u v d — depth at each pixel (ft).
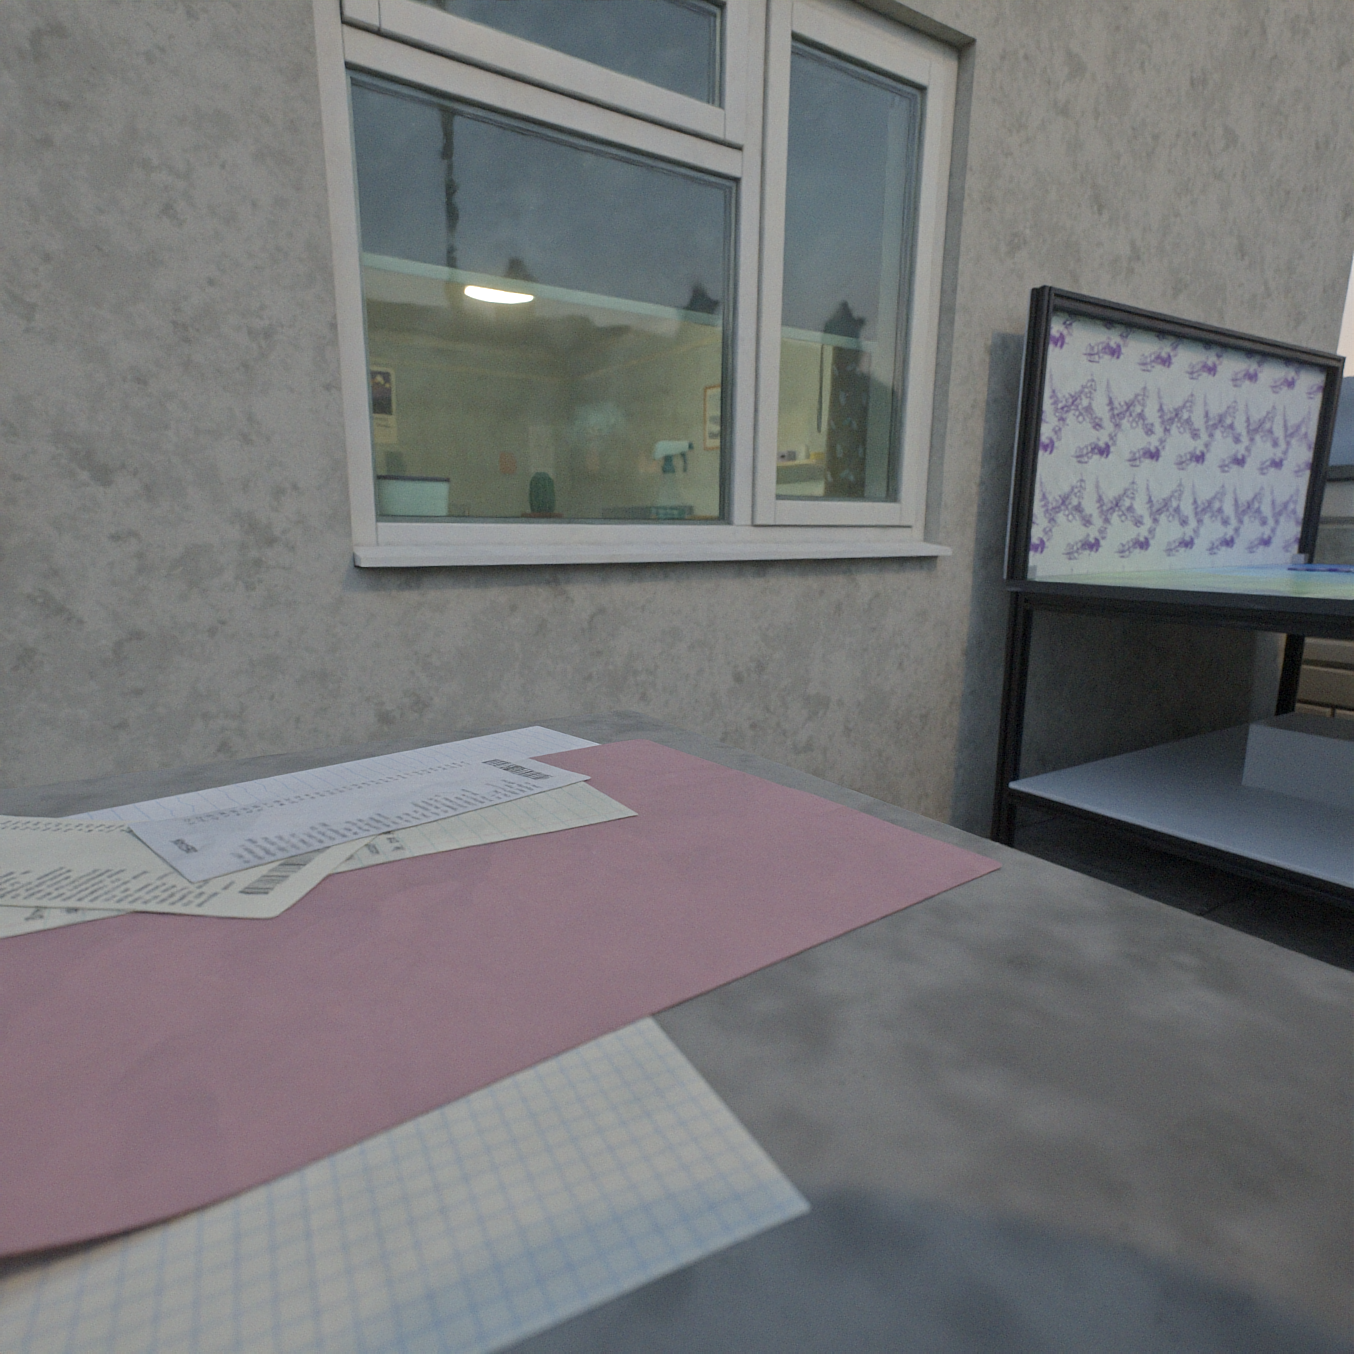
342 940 0.752
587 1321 0.411
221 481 4.419
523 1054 0.603
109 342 4.090
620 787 1.201
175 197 4.145
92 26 3.903
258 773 1.270
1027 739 8.669
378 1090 0.566
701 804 1.131
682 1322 0.410
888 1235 0.460
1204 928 0.812
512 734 1.502
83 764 4.292
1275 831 6.609
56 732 4.212
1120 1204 0.485
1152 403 8.359
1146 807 7.116
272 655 4.676
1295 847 6.290
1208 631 10.315
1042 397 7.216
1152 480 8.580
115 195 4.025
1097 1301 0.426
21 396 3.950
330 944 0.744
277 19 4.265
